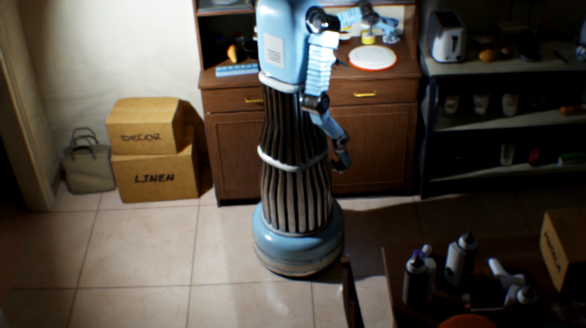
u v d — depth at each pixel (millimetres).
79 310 3228
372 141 3544
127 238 3636
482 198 3775
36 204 3806
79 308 3239
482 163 3819
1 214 3826
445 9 3554
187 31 3581
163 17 3522
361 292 3271
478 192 3818
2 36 3201
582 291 2197
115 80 3745
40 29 3517
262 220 3354
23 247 3596
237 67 3342
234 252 3526
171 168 3731
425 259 2164
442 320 2170
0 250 3580
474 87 3551
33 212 3833
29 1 3409
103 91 3786
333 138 2947
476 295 2245
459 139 3667
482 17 3587
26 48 3563
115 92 3794
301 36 2663
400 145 3567
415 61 3379
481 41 3479
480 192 3817
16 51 3416
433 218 3665
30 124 3570
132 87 3780
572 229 2231
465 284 2288
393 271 2357
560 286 2190
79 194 3940
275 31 2694
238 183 3683
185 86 3793
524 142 3962
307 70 2786
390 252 2432
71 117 3883
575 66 3319
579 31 3646
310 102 2681
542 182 3860
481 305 2209
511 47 3402
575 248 2157
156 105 3689
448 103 3523
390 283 2313
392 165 3648
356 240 3560
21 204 3895
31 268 3465
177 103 3691
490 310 2180
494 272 2294
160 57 3671
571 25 3622
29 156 3590
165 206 3837
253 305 3234
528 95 3590
